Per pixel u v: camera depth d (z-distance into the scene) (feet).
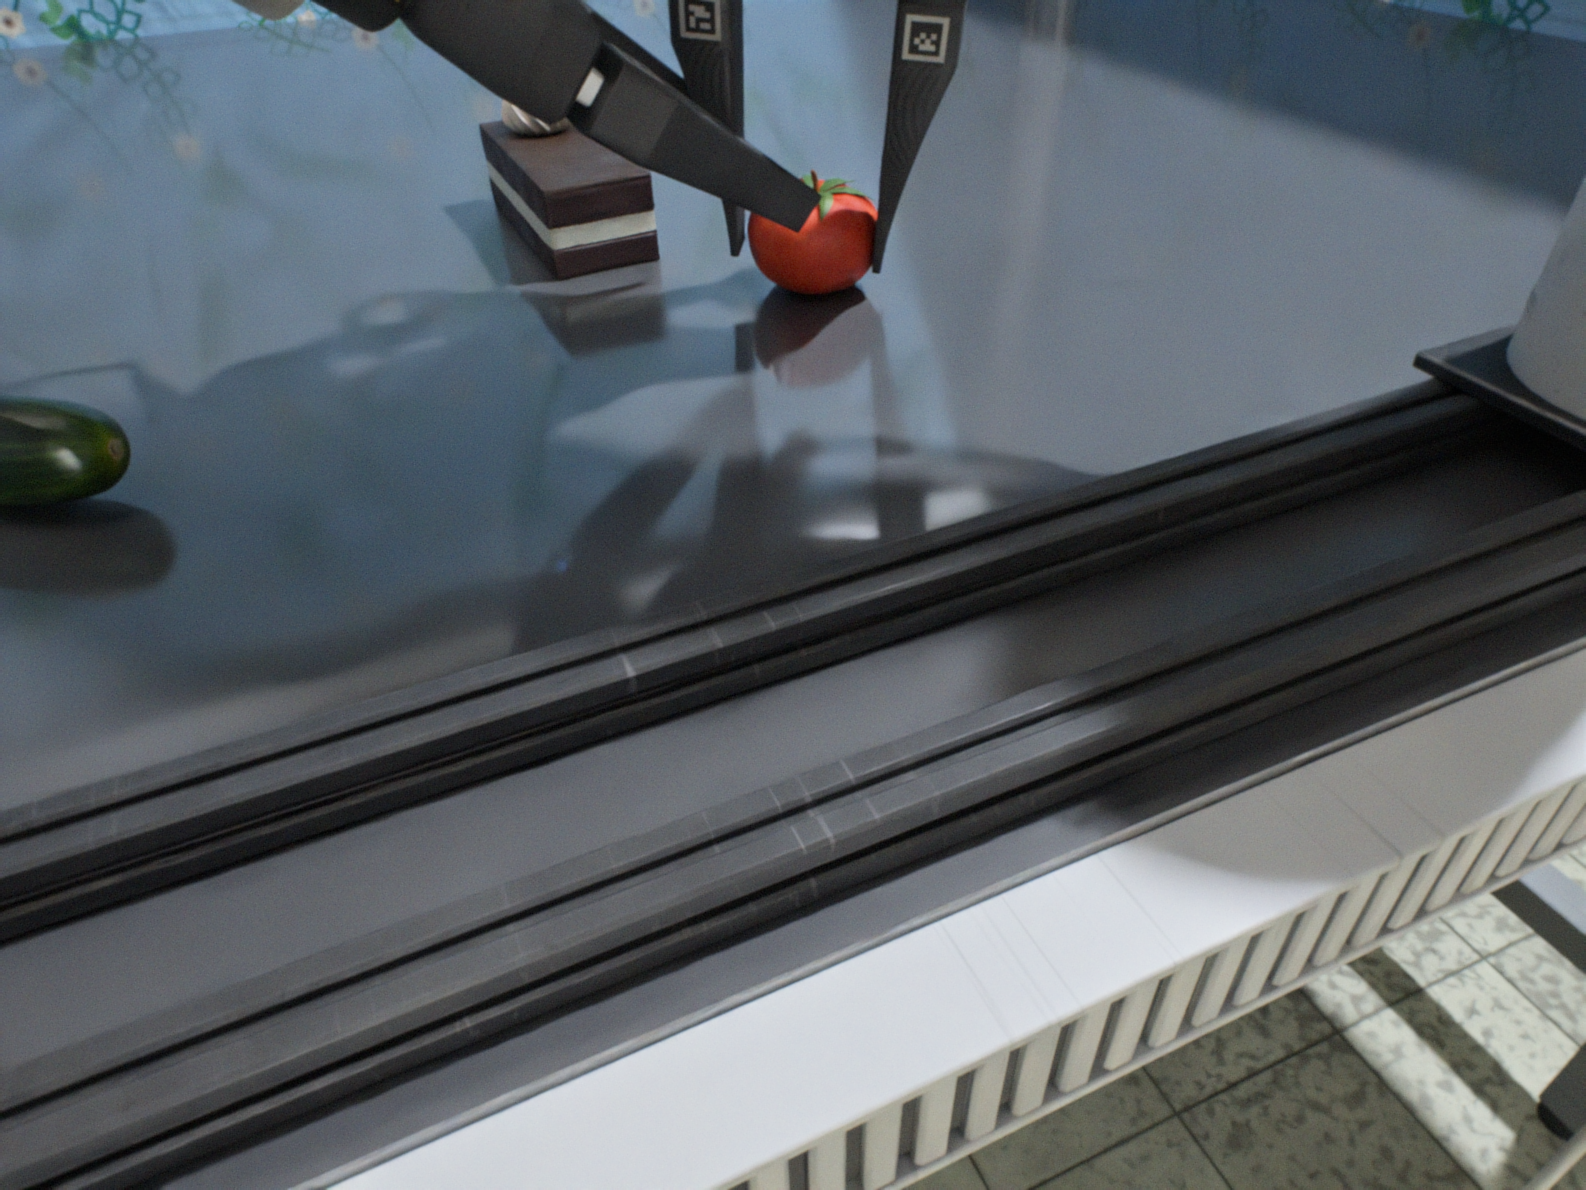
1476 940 3.753
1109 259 1.643
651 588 1.052
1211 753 0.867
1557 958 3.696
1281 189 1.848
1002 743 0.807
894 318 1.507
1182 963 0.738
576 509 1.162
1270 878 0.785
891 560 0.971
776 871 0.722
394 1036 0.670
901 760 0.782
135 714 0.937
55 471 1.117
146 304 1.608
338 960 0.668
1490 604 0.957
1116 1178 3.179
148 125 2.331
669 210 1.863
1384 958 3.707
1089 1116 3.317
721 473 1.209
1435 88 2.269
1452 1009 3.560
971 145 2.090
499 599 1.045
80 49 2.885
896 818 0.745
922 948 0.748
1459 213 1.735
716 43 1.311
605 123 1.071
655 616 0.915
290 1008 0.657
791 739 0.891
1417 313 1.466
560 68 1.025
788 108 2.322
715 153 1.191
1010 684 0.934
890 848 0.770
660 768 0.870
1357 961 3.700
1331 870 0.790
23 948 0.760
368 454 1.262
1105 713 0.812
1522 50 2.467
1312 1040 3.486
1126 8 2.955
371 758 0.803
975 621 1.000
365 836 0.826
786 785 0.766
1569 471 1.162
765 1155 0.644
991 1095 0.741
